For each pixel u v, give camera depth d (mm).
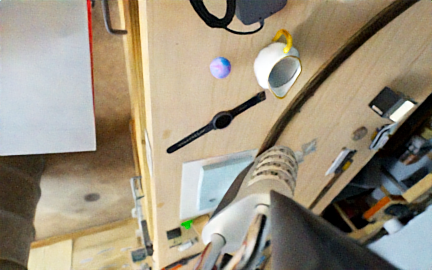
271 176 115
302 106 609
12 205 1241
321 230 78
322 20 445
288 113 597
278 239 69
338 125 741
